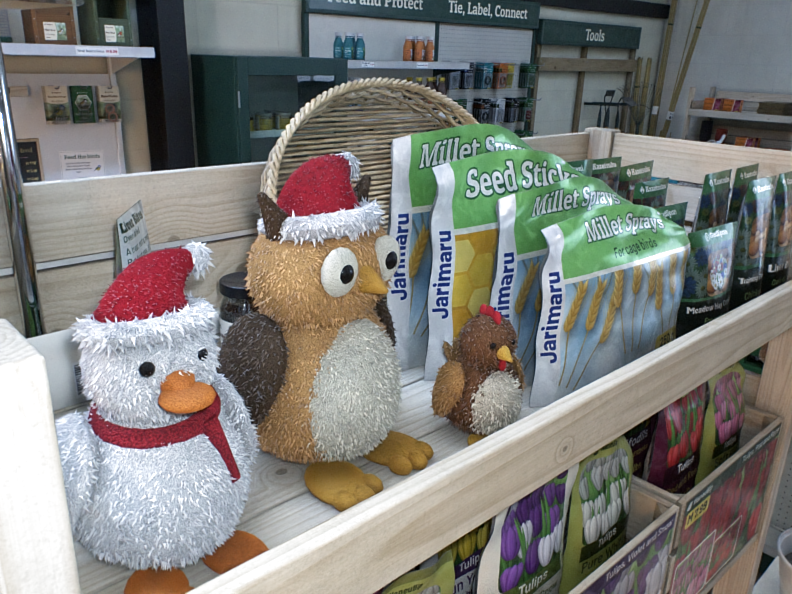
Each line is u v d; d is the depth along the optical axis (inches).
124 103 122.69
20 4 101.21
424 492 20.70
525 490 24.90
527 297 29.82
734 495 44.19
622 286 30.75
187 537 18.14
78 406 28.64
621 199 34.52
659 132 247.46
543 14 193.64
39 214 28.39
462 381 25.83
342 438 22.83
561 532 33.04
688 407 41.26
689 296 36.37
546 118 207.38
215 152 128.96
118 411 17.58
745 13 219.01
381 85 37.94
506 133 34.21
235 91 119.52
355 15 148.77
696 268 35.94
